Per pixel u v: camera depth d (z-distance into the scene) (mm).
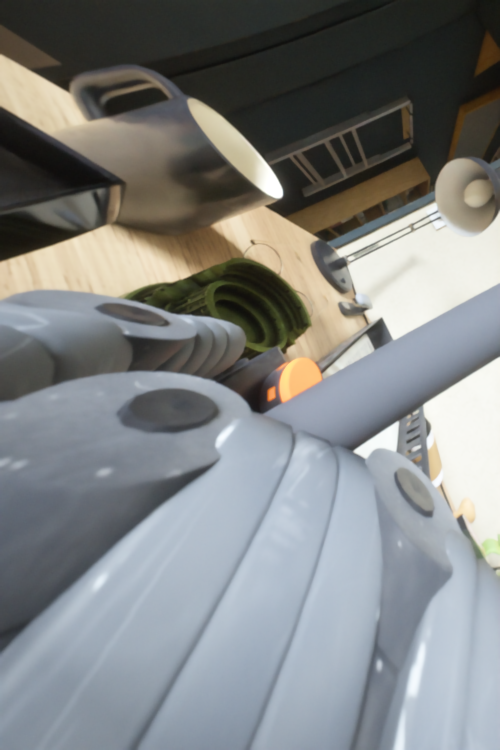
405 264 654
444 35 1225
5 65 149
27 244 66
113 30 688
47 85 161
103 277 127
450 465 555
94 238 133
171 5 686
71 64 715
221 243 216
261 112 1122
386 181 2001
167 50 748
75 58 708
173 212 151
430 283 644
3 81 143
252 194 163
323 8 812
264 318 168
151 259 152
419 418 416
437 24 1074
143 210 144
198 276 135
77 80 146
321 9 812
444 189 358
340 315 409
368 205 1951
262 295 167
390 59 1189
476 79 1605
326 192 1907
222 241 218
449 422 573
